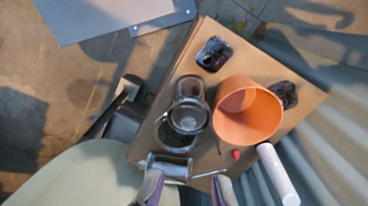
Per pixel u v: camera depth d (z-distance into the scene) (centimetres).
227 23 107.8
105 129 117.9
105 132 121.4
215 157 53.6
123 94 119.1
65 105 141.2
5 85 134.3
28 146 164.5
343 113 40.4
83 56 121.1
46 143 162.0
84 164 59.0
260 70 39.9
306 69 55.4
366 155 32.4
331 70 48.6
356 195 31.0
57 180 51.7
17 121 150.7
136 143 52.0
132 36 112.2
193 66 40.0
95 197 52.7
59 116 146.7
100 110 142.3
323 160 38.2
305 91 42.0
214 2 102.6
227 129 39.4
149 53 118.5
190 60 39.4
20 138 159.9
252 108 42.8
